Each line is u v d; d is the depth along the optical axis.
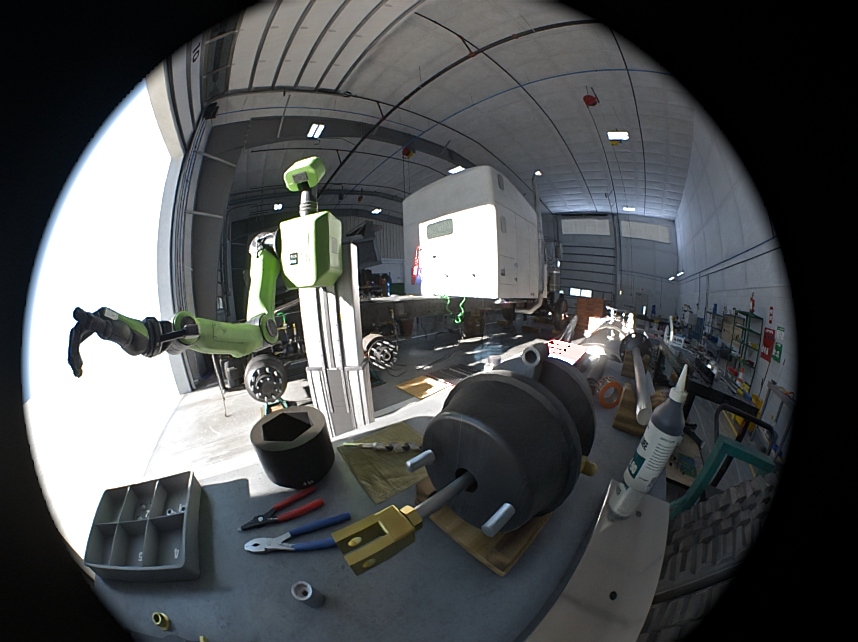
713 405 1.224
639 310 8.125
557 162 5.483
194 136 1.229
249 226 9.701
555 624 0.089
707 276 2.220
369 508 0.341
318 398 0.953
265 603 0.141
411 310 3.268
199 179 2.492
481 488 0.208
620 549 0.140
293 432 0.447
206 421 2.012
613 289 9.132
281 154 4.847
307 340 0.872
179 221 2.121
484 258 3.159
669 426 0.192
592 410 0.223
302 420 0.440
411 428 0.577
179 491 0.269
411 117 4.262
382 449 0.480
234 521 0.261
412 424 0.597
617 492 0.234
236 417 2.176
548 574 0.183
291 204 9.850
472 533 0.268
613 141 2.440
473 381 0.271
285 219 10.949
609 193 5.878
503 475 0.181
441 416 0.240
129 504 0.140
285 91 1.801
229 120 2.030
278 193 7.719
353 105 3.326
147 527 0.125
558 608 0.108
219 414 2.200
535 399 0.204
